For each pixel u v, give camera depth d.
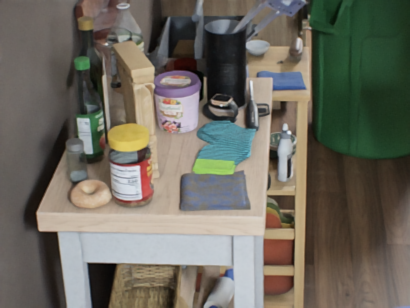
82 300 2.016
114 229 1.855
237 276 1.949
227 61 2.163
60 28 2.290
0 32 1.819
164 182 1.942
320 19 3.597
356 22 3.502
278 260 2.785
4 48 1.846
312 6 3.542
